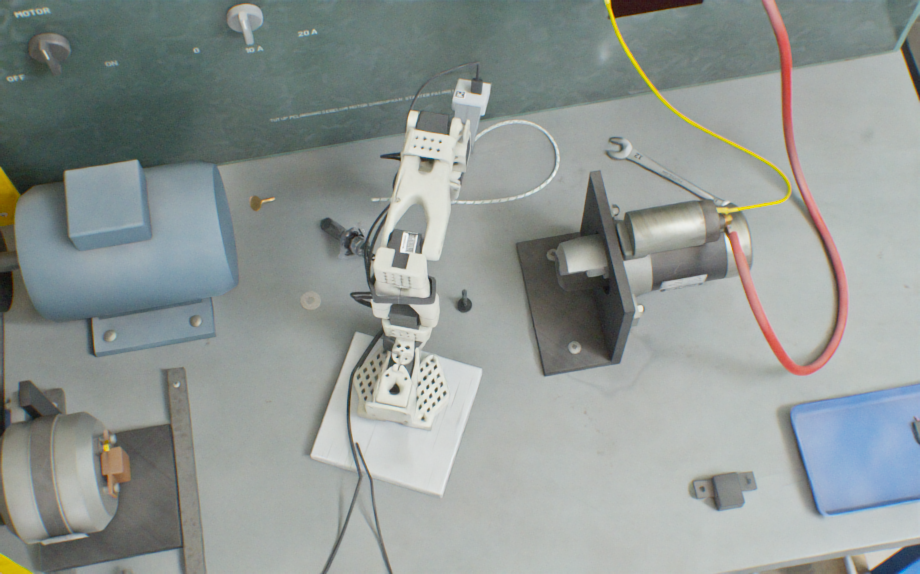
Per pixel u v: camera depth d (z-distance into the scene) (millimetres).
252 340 1549
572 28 1496
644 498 1469
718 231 1393
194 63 1426
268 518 1467
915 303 1554
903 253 1579
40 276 1408
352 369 1514
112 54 1386
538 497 1471
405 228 1602
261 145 1608
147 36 1368
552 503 1468
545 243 1578
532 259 1571
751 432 1497
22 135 1496
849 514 1459
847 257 1578
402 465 1469
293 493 1477
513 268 1580
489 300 1564
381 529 1460
